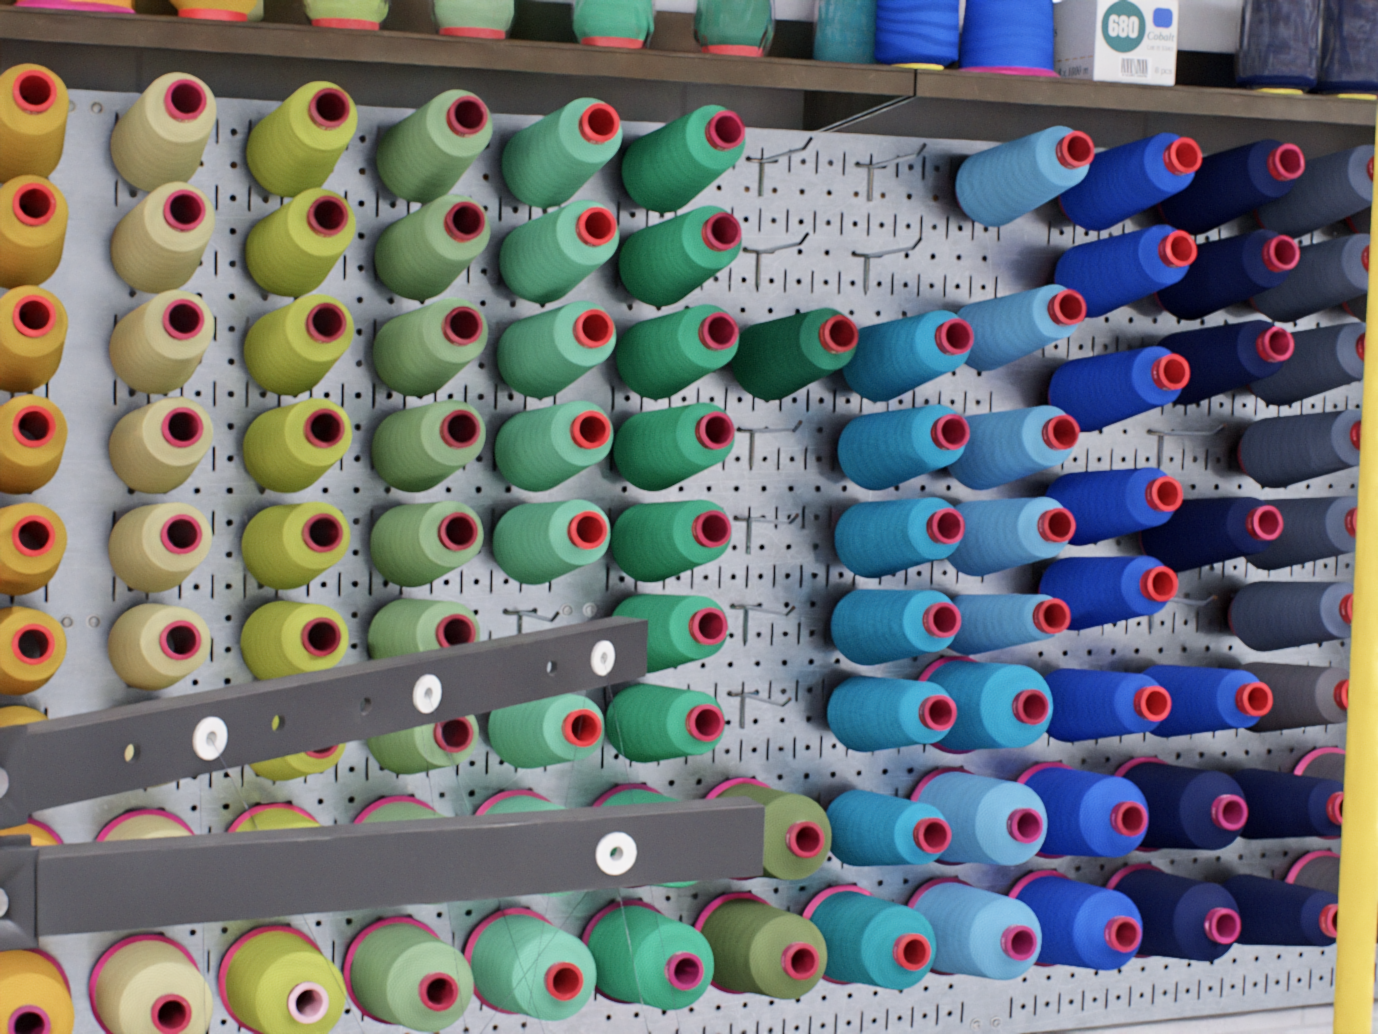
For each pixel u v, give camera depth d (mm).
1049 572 2053
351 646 1889
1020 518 1905
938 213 2011
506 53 1673
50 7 1572
